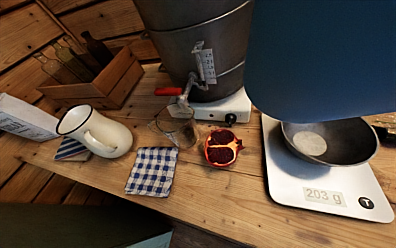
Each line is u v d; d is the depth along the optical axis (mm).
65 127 328
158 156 378
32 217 503
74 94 534
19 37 572
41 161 506
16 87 574
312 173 259
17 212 507
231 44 234
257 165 310
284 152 293
